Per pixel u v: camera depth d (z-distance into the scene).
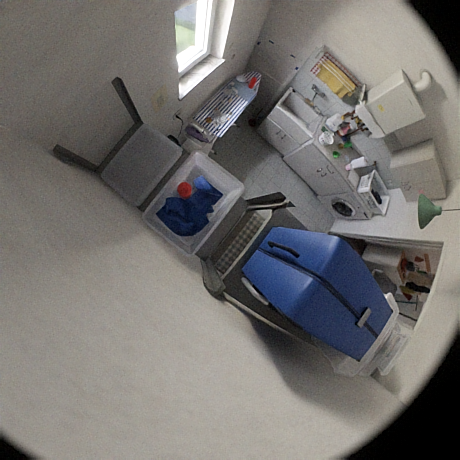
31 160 0.368
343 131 1.592
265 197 0.691
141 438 0.051
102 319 0.168
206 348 0.241
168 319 0.264
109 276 0.263
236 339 0.332
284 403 0.149
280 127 2.040
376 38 0.452
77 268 0.217
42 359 0.072
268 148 2.600
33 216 0.220
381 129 0.976
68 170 0.591
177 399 0.113
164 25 0.562
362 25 0.461
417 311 1.251
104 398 0.076
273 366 0.276
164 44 0.681
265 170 2.581
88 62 0.460
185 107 1.529
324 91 1.456
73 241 0.266
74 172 0.637
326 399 0.168
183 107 1.494
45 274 0.157
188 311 0.337
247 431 0.083
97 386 0.084
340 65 0.970
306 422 0.095
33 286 0.129
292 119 1.746
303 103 1.782
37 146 0.496
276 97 2.146
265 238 0.581
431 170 0.595
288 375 0.255
